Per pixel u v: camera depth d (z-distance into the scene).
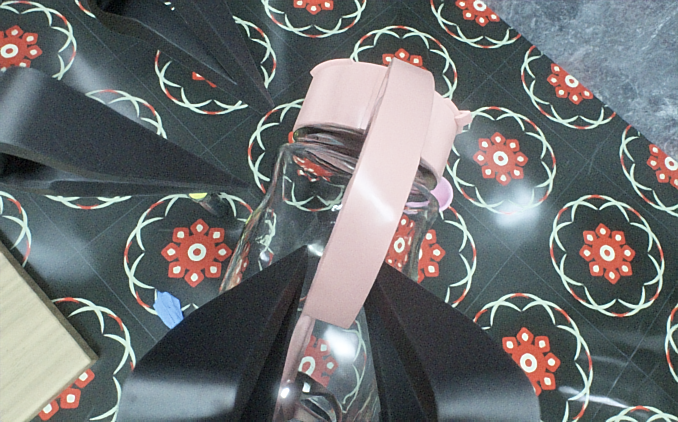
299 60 0.479
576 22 0.462
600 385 0.404
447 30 0.518
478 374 0.061
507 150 0.474
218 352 0.063
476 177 0.459
